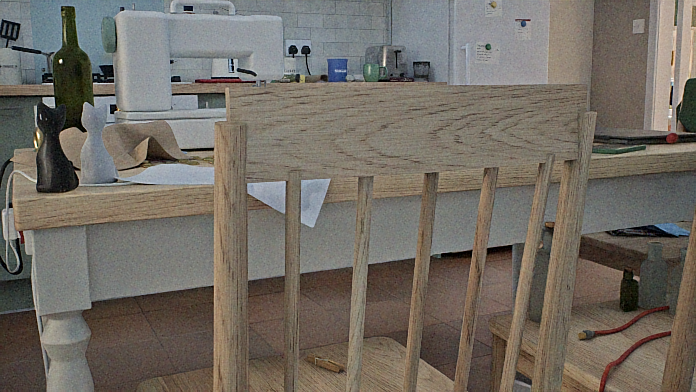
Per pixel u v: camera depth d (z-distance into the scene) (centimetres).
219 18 146.5
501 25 344.2
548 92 66.1
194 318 265.9
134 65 138.6
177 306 281.1
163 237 94.3
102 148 93.4
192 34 144.2
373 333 247.1
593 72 459.6
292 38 365.2
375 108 57.4
